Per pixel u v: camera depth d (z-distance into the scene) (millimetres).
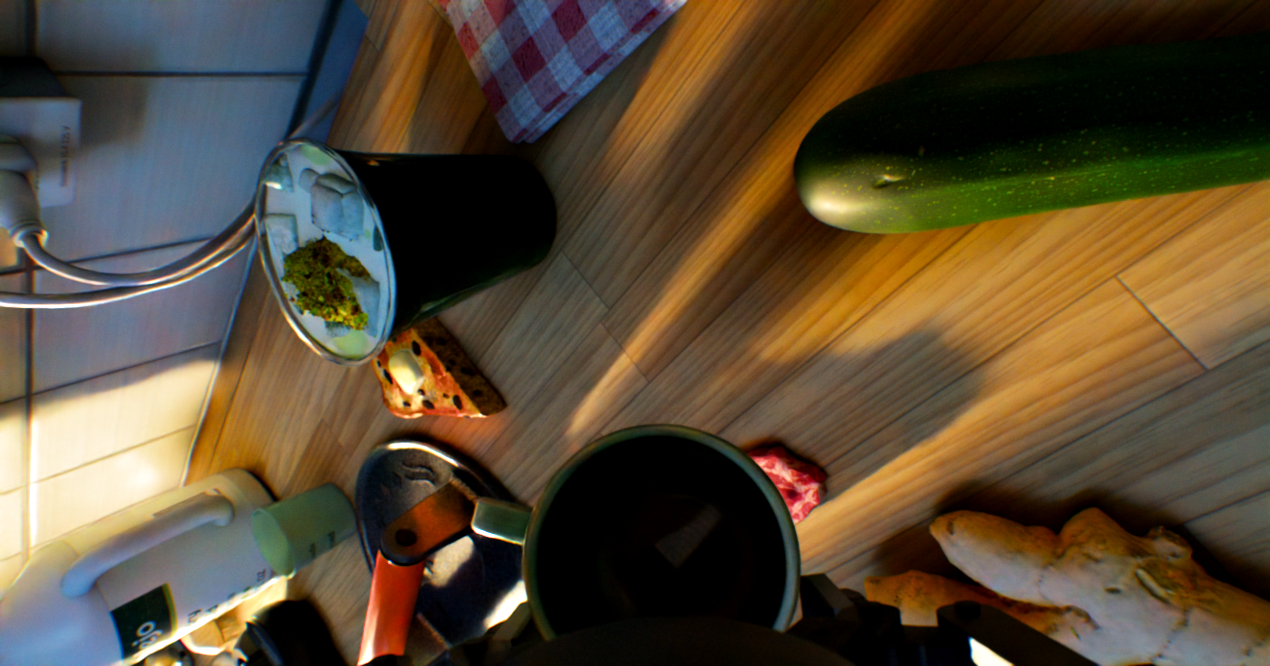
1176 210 222
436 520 454
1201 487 240
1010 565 258
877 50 259
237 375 655
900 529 311
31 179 335
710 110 305
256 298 589
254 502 666
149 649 613
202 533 626
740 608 219
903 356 287
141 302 529
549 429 425
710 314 335
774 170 296
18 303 303
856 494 318
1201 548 246
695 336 344
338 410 564
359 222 277
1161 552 240
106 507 755
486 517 198
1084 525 251
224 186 488
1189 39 209
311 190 286
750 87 291
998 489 281
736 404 342
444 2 348
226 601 657
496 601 502
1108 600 238
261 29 406
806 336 310
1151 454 246
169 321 569
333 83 490
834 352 304
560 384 408
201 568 620
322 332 320
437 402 450
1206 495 240
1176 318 230
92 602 558
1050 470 267
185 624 629
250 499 666
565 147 356
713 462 223
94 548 543
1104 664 246
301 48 436
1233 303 221
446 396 440
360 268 288
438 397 447
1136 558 237
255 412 655
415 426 507
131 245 476
